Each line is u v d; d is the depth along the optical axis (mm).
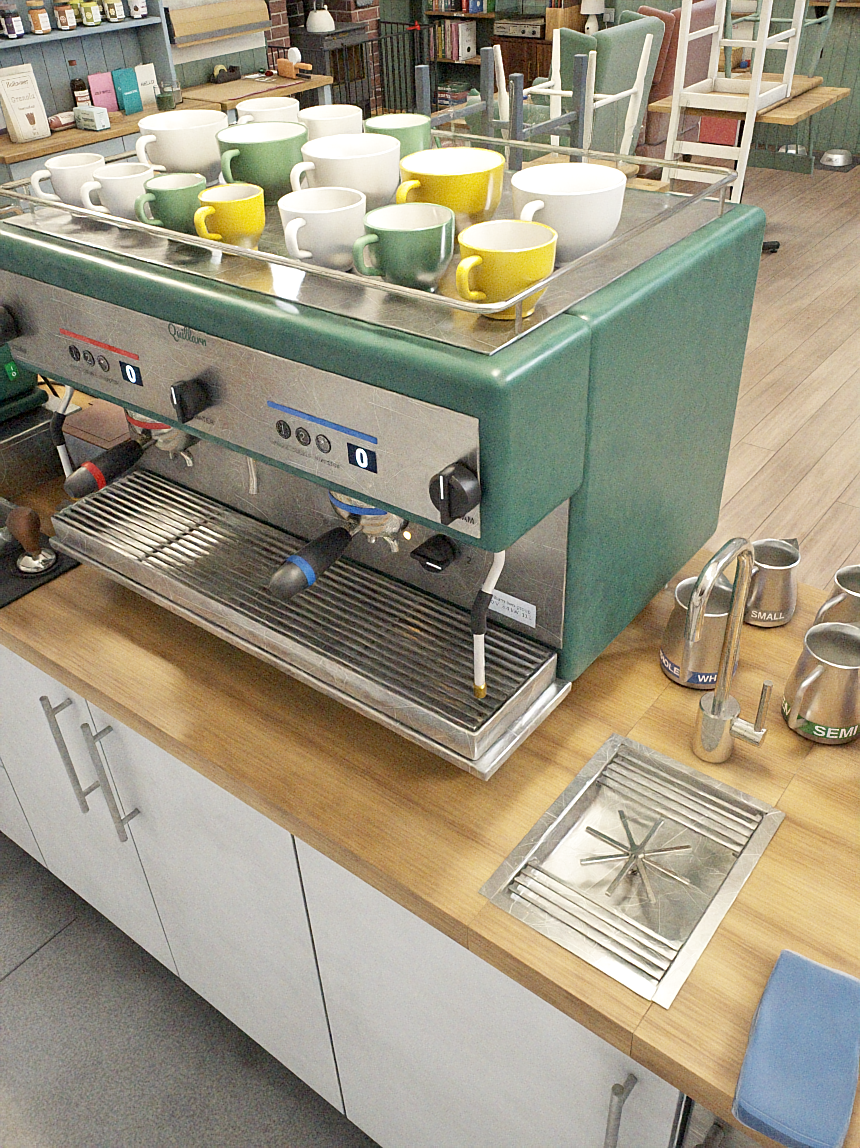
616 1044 871
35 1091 1755
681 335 993
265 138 1167
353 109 1255
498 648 1114
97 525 1296
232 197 1005
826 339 4232
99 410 1625
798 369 4006
